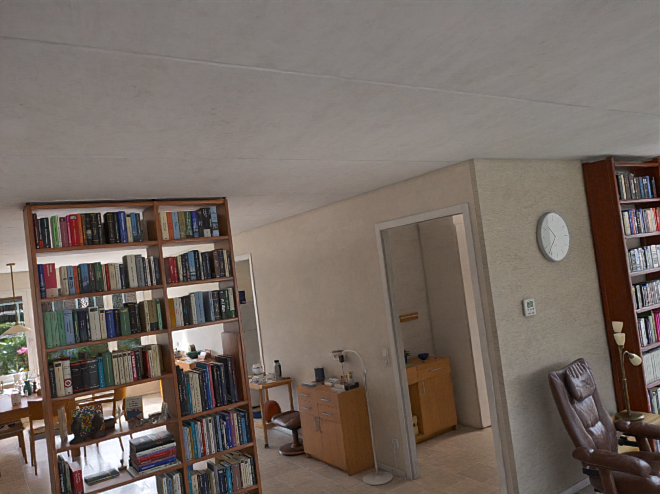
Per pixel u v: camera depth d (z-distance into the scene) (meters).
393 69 1.942
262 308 7.062
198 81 1.825
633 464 3.307
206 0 1.317
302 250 6.088
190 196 4.058
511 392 3.912
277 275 6.638
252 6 1.373
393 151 3.356
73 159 2.610
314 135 2.728
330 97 2.166
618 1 1.613
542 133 3.377
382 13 1.500
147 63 1.633
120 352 3.736
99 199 3.721
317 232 5.795
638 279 5.044
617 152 4.526
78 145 2.389
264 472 5.471
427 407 5.817
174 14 1.364
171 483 3.824
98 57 1.551
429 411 5.827
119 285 3.771
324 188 4.483
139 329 3.809
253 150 2.880
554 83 2.356
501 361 3.888
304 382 5.732
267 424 6.279
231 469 4.074
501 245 4.018
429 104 2.437
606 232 4.576
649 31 1.886
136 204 3.880
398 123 2.700
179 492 3.849
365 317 5.203
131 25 1.392
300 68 1.823
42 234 3.538
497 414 3.955
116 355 3.713
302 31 1.549
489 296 3.927
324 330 5.840
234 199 4.466
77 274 3.630
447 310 6.260
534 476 3.957
